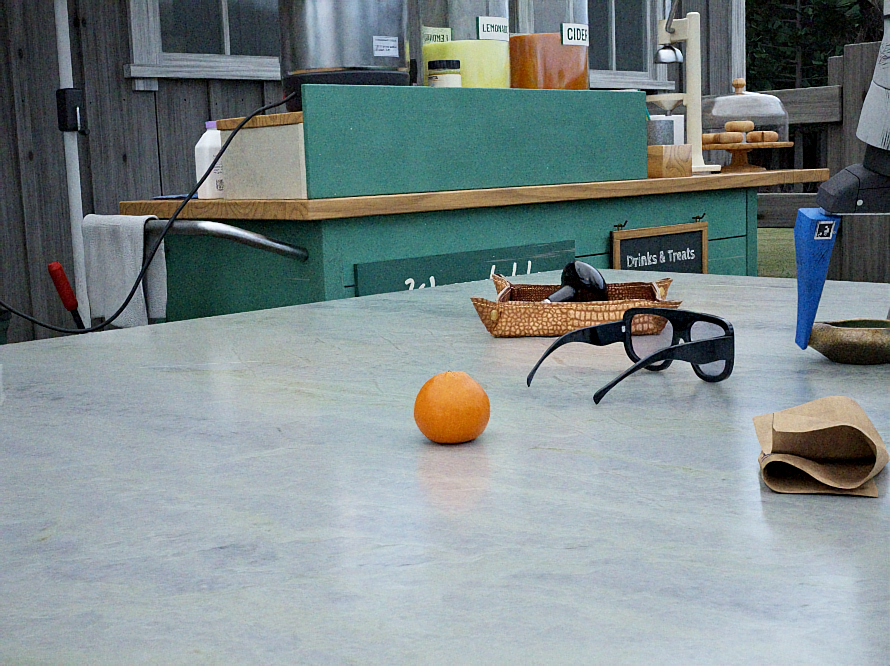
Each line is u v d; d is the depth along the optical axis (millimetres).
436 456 832
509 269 2366
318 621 537
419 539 649
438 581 583
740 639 499
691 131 2968
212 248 2311
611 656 487
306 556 628
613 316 1354
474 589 570
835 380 1048
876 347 1099
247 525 687
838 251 3617
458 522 677
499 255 2343
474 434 861
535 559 609
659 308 1110
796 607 531
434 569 600
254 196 2132
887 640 491
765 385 1038
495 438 879
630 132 2588
